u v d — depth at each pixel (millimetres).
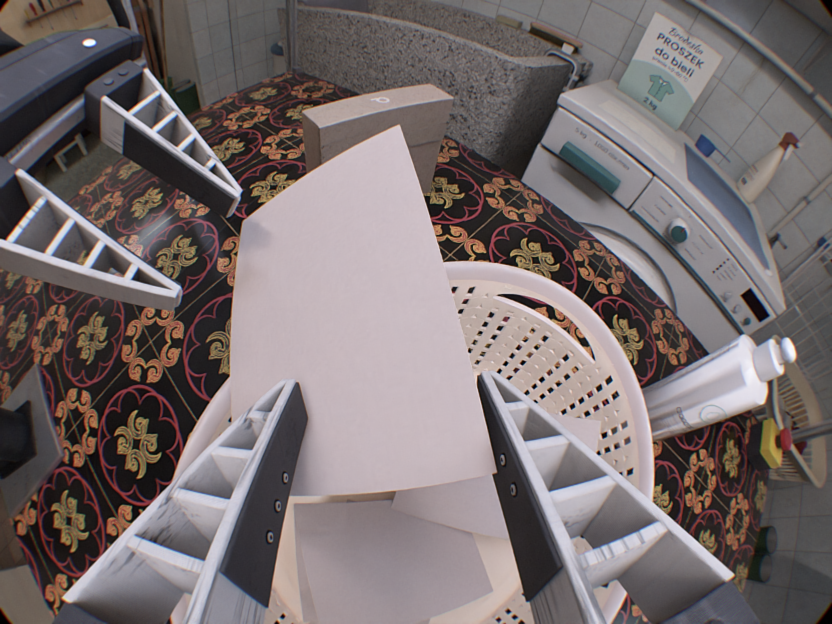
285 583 191
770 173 395
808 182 370
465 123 625
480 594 174
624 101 537
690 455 296
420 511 205
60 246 52
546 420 70
